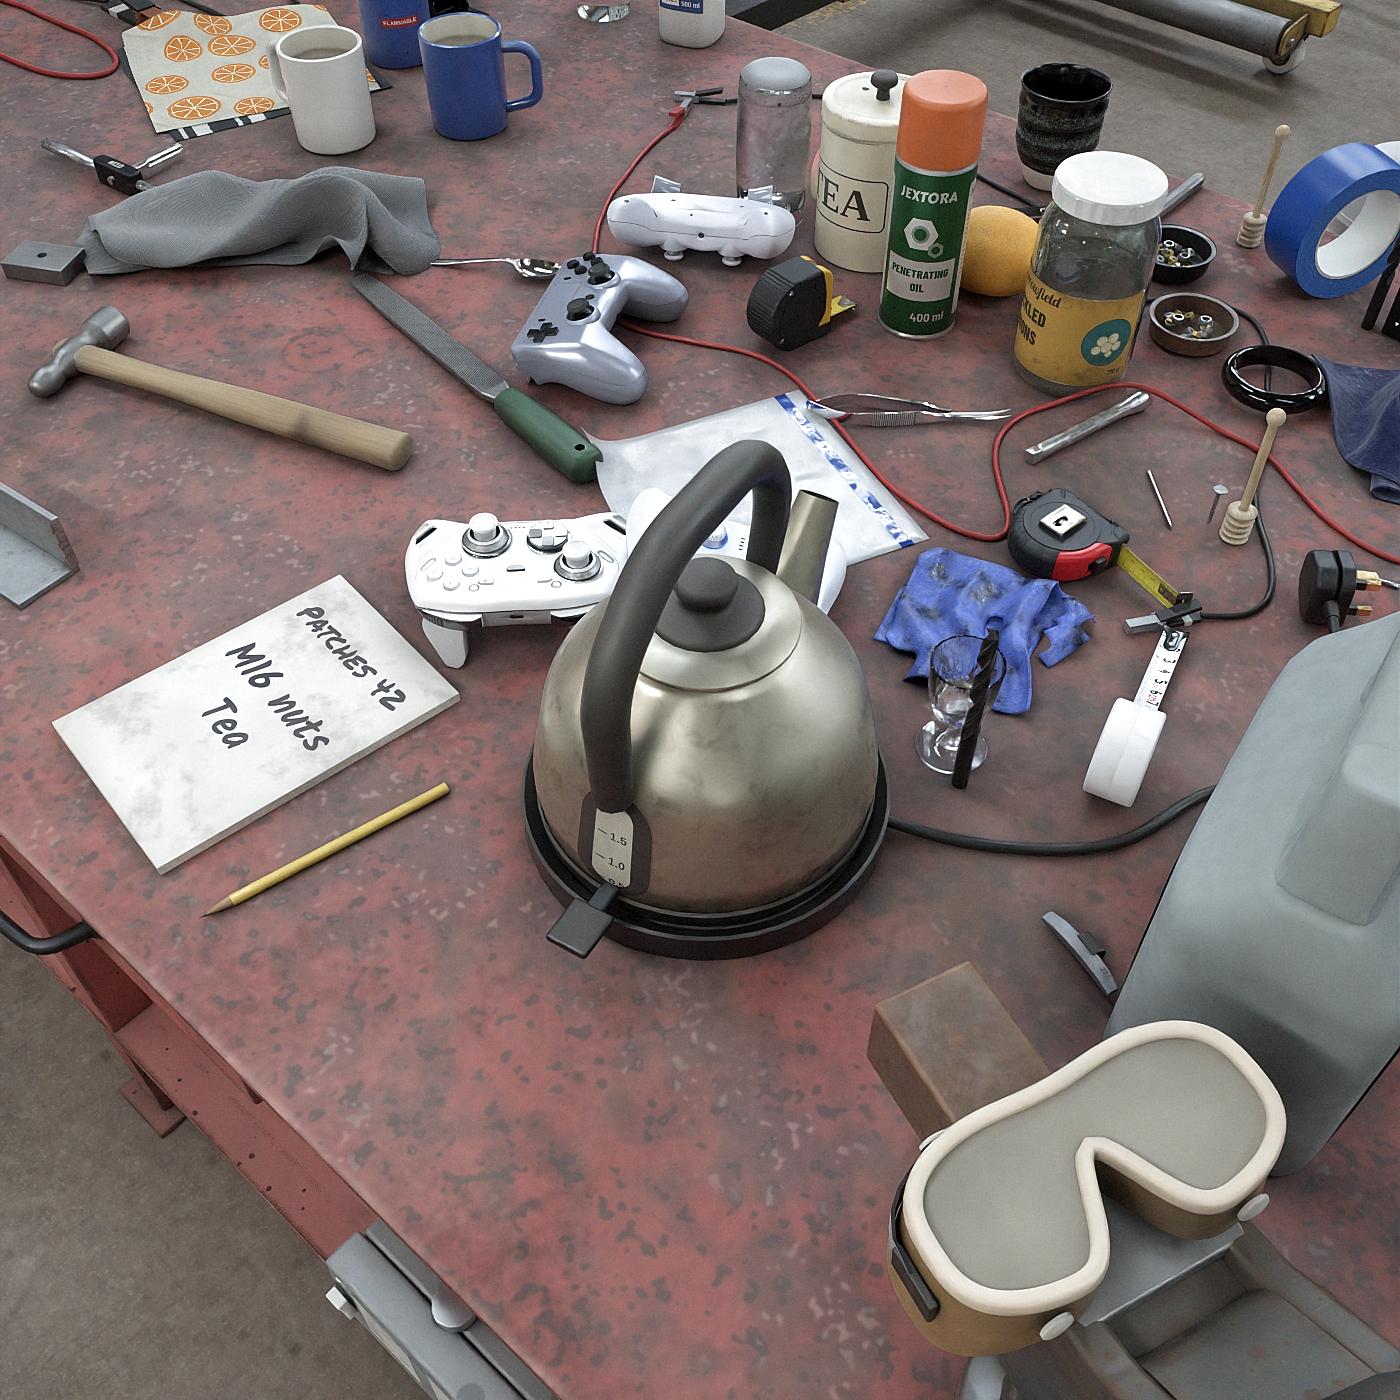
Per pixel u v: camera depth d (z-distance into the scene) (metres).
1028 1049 0.622
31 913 1.355
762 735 0.703
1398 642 0.579
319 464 1.067
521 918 0.793
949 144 1.047
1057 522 0.976
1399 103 3.376
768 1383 0.627
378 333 1.185
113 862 0.819
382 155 1.394
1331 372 1.117
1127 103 3.381
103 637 0.944
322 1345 1.475
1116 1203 0.548
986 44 3.606
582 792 0.731
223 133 1.427
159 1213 1.570
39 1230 1.557
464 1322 0.723
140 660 0.929
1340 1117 0.637
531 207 1.325
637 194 1.247
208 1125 1.428
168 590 0.974
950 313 1.168
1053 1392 0.547
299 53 1.379
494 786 0.857
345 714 0.887
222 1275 1.523
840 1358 0.634
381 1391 1.444
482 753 0.874
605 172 1.370
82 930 0.921
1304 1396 0.476
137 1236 1.552
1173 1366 0.499
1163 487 1.045
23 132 1.430
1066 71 1.315
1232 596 0.966
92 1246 1.545
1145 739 0.804
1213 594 0.968
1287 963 0.578
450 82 1.366
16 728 0.889
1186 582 0.976
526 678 0.917
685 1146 0.702
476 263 1.259
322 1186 1.385
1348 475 1.054
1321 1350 0.491
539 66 1.385
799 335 1.156
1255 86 3.440
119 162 1.337
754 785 0.705
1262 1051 0.621
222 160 1.389
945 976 0.647
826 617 0.774
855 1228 0.674
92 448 1.081
